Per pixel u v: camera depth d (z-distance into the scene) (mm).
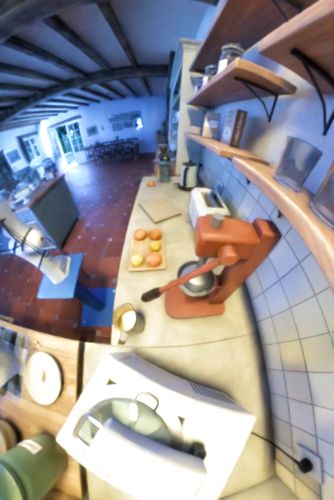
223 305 493
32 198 1054
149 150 5205
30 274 1434
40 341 345
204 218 227
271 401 273
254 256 248
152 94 3052
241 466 138
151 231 666
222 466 86
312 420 115
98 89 1823
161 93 2962
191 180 973
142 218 801
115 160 4687
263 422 233
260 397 295
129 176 3373
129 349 402
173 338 437
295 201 141
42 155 3813
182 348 417
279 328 339
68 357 340
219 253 219
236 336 442
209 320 479
